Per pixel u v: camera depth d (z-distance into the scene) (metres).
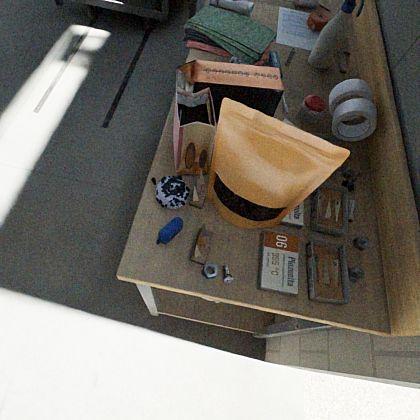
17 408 1.164
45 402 1.182
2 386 1.193
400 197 0.621
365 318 0.575
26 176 1.651
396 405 1.307
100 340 1.306
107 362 1.269
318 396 1.293
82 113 1.906
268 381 1.296
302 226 0.637
